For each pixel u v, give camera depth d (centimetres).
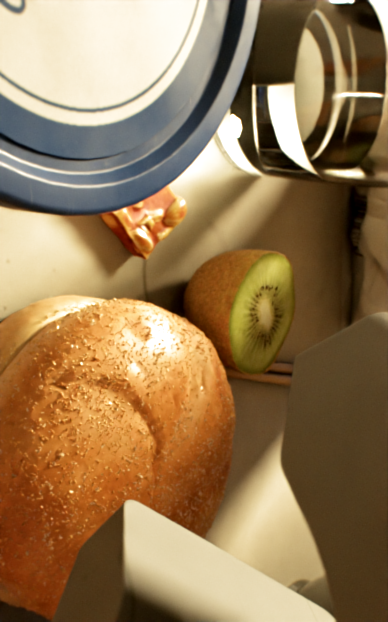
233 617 13.3
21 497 22.3
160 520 14.1
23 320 25.0
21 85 12.0
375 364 10.6
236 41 15.5
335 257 42.3
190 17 14.5
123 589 11.5
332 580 8.3
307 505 9.4
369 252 41.3
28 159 12.4
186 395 26.2
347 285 43.8
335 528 8.8
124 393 24.1
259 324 31.8
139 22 13.6
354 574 8.2
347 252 43.1
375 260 41.2
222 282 30.2
